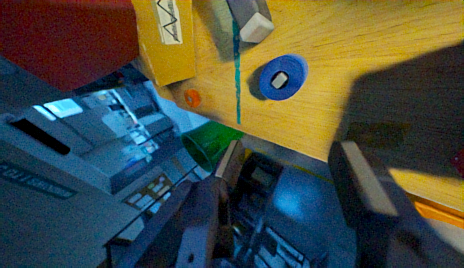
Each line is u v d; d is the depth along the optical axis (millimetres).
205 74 338
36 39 125
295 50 173
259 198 1335
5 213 1202
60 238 1606
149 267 50
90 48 171
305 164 1226
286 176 1540
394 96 136
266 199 1291
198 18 253
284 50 182
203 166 1493
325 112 190
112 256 1033
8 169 1128
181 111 2855
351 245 1431
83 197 1646
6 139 1089
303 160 1215
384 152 169
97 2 136
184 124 3266
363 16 121
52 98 1183
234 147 83
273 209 2389
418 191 167
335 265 1953
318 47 155
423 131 136
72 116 5946
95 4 135
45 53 140
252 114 300
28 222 1339
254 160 1667
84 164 1875
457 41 99
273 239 2863
